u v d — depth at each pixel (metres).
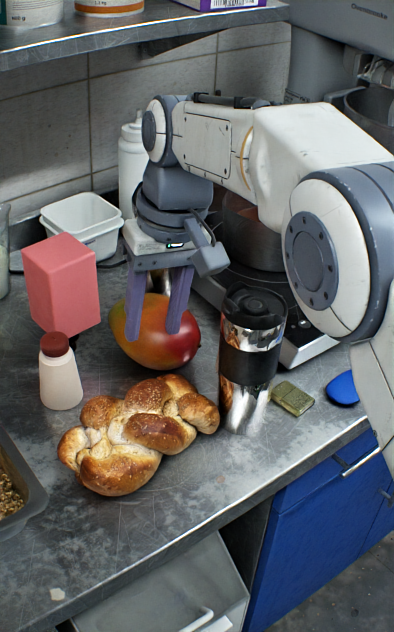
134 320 0.720
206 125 0.490
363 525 1.415
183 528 0.784
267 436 0.906
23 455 0.857
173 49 1.237
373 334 0.337
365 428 0.962
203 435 0.903
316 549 1.284
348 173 0.327
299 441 0.901
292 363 0.980
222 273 1.087
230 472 0.855
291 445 0.895
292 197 0.355
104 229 1.156
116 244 1.209
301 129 0.383
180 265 0.681
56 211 1.200
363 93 1.251
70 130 1.197
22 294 1.124
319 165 0.352
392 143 1.114
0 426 0.810
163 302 0.967
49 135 1.174
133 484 0.794
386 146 1.122
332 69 1.226
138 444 0.823
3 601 0.687
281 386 0.964
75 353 1.017
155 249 0.652
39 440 0.879
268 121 0.390
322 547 1.304
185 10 0.901
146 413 0.834
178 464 0.862
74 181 1.268
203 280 1.097
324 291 0.336
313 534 1.211
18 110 1.104
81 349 1.025
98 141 1.251
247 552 1.177
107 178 1.316
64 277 0.892
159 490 0.827
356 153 0.366
